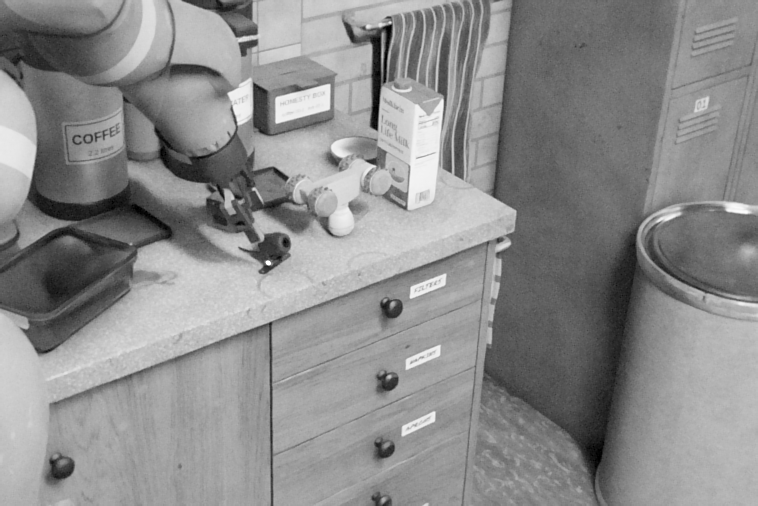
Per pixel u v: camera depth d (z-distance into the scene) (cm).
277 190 200.7
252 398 184.5
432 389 211.8
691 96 245.7
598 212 263.8
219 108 157.7
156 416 173.6
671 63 236.6
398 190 196.9
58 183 186.6
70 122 181.1
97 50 128.5
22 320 154.7
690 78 242.8
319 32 237.0
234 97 196.8
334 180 184.1
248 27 185.0
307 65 226.0
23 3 113.6
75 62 131.2
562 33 257.0
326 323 187.6
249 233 171.0
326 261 182.0
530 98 270.7
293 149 215.7
